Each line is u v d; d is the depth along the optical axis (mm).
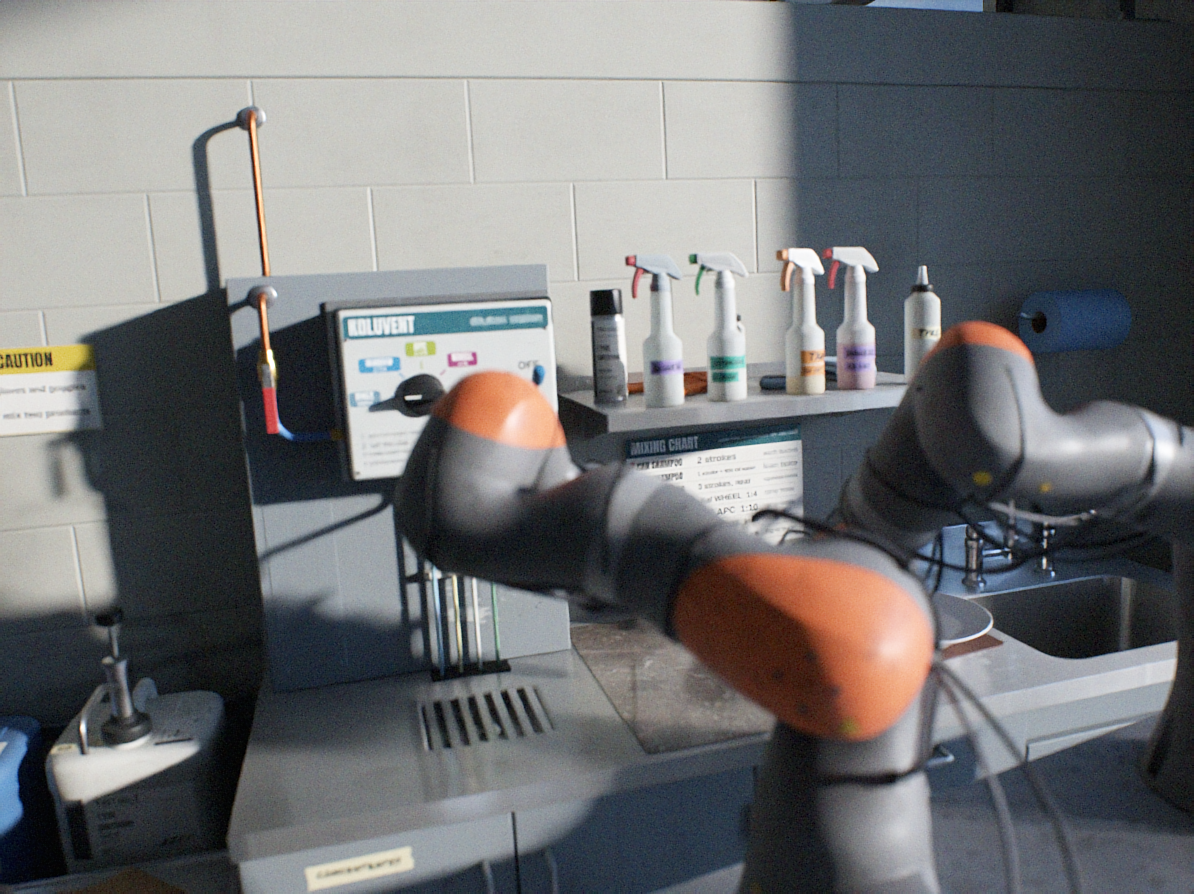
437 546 947
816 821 832
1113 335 2111
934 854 1091
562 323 1927
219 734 1645
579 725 1516
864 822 824
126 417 1729
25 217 1636
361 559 1705
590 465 1275
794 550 821
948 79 2080
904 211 2099
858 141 2043
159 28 1648
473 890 1355
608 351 1709
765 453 2085
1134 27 2192
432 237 1831
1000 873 1048
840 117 2024
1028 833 1121
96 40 1624
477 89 1813
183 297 1726
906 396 1160
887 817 829
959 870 1058
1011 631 2064
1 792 1479
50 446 1701
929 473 1153
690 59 1916
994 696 1540
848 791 842
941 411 1026
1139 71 2214
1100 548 2392
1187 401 2401
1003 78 2117
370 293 1640
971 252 2160
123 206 1677
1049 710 1623
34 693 1755
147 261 1701
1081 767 1263
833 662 741
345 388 1543
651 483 909
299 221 1761
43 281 1659
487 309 1585
